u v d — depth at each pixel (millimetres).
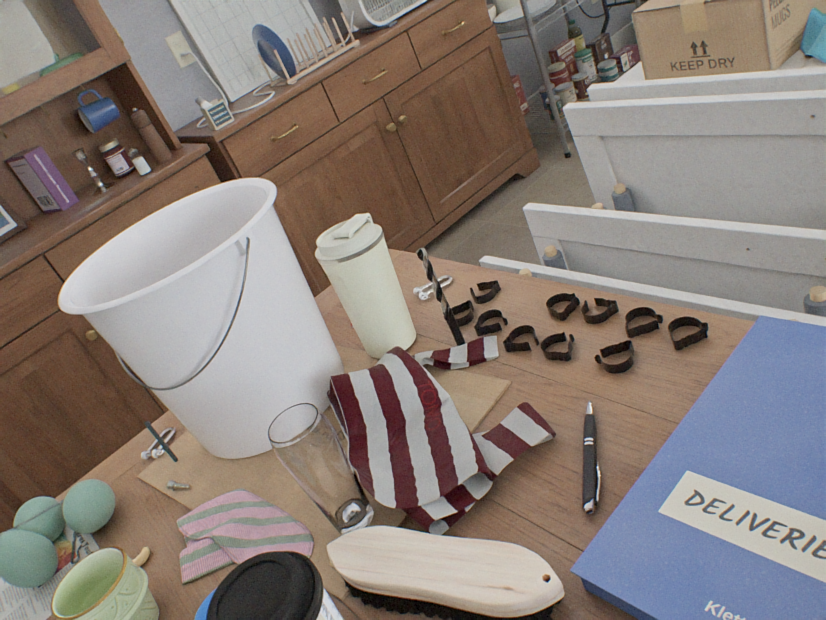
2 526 2010
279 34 2626
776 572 461
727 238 906
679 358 707
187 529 766
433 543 576
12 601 801
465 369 831
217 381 772
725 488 527
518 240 2651
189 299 714
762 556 473
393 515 677
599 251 1108
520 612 511
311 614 423
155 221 915
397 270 1114
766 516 496
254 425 816
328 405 868
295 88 2307
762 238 867
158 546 782
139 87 2145
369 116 2525
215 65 2494
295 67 2354
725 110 991
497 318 893
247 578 455
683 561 493
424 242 2798
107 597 630
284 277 795
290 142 2349
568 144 3216
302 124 2364
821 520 478
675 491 542
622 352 747
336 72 2417
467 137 2837
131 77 2142
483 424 740
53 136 2271
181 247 937
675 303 950
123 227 2064
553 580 508
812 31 1271
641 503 545
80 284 826
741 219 1115
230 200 907
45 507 847
